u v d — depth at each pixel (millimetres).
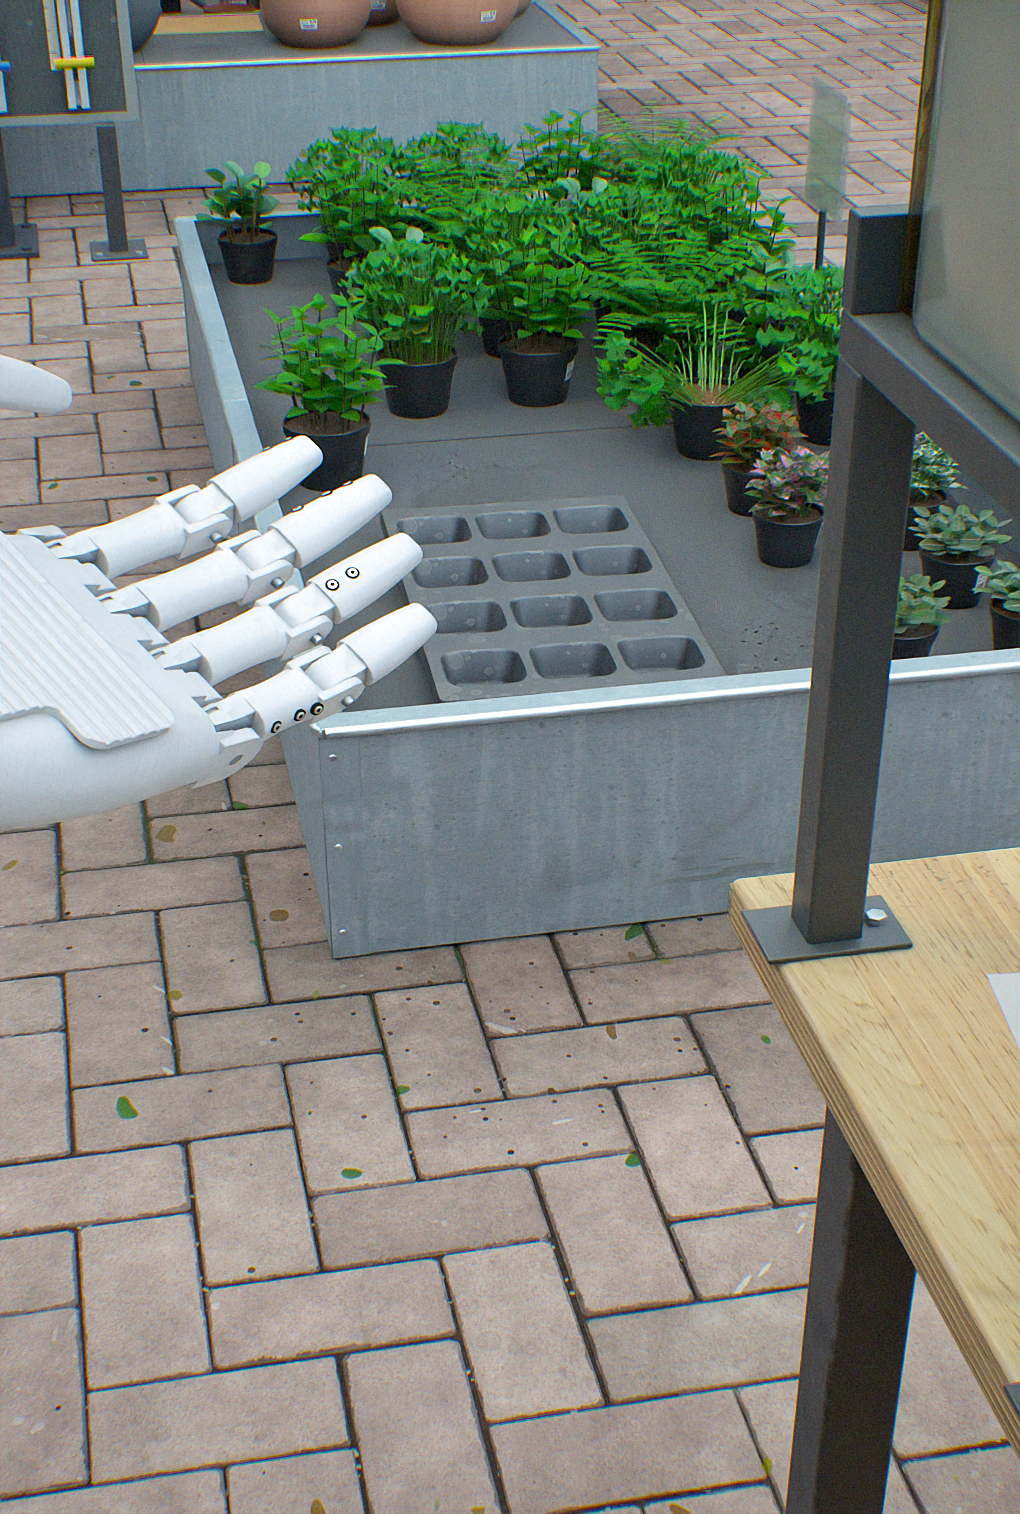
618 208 3331
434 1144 2070
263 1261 1930
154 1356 1828
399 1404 1778
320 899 2419
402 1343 1844
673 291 3110
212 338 3260
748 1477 1711
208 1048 2203
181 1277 1911
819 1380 1085
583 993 2288
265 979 2320
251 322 3598
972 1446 1739
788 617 2593
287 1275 1917
